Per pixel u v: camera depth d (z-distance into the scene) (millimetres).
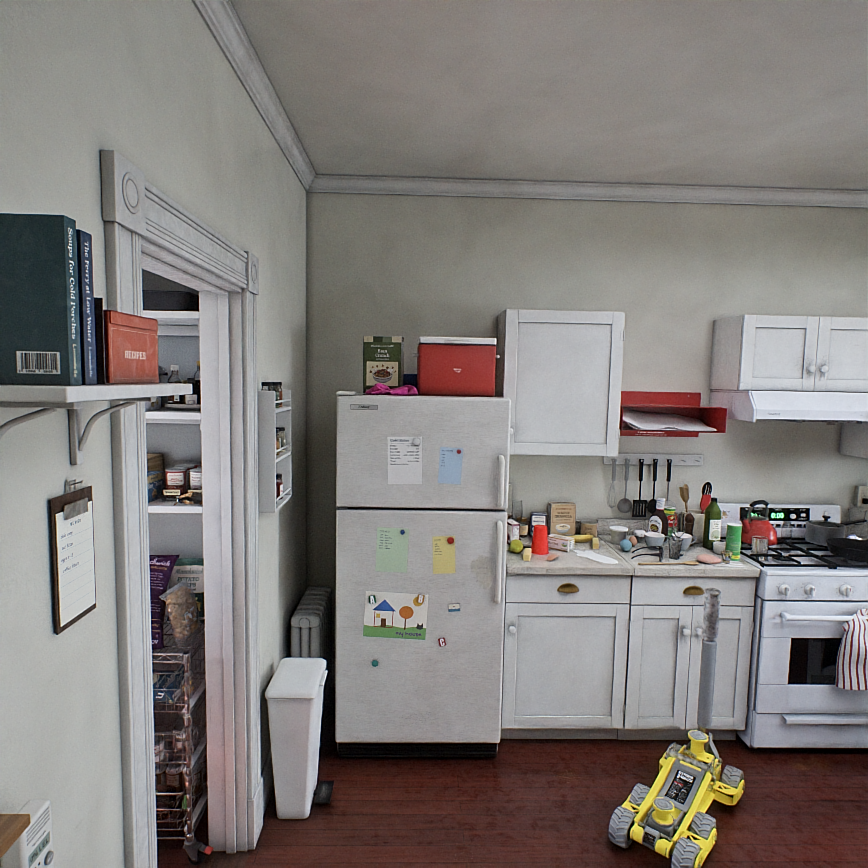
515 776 2745
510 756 2890
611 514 3459
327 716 3199
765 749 2985
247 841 2287
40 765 1003
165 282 2397
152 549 2498
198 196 1672
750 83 2133
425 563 2704
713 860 2283
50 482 1017
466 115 2437
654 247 3321
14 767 937
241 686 2216
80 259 825
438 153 2854
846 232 3341
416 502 2677
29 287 773
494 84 2177
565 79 2131
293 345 2978
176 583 2398
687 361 3386
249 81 2078
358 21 1808
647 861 2272
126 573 1247
